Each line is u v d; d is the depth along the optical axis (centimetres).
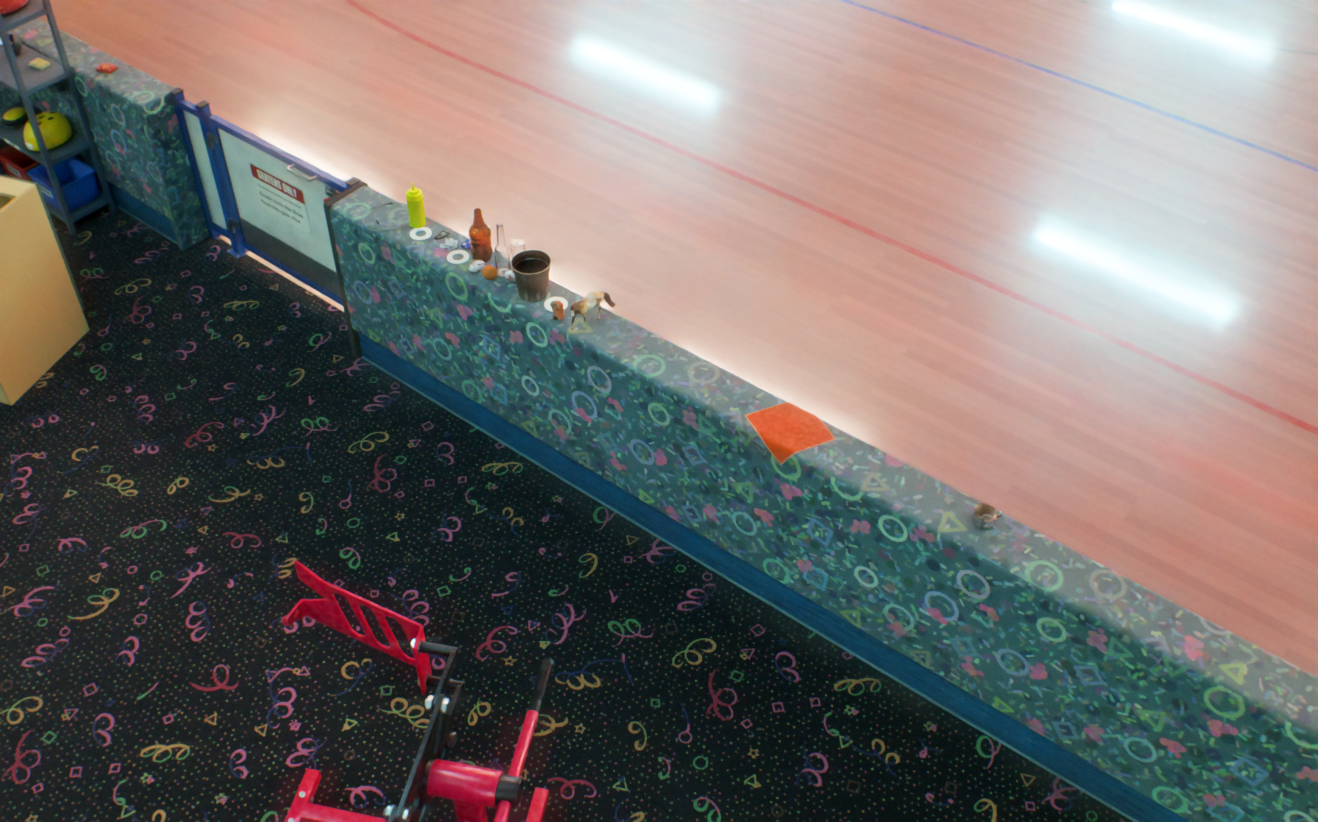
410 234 517.5
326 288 615.4
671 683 465.1
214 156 611.2
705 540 496.3
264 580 496.2
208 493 529.8
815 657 474.8
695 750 444.5
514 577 500.4
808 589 466.5
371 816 408.7
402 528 517.9
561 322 477.9
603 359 466.9
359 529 517.0
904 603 434.9
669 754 443.1
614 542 514.8
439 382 561.0
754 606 492.1
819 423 439.8
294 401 572.5
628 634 481.1
